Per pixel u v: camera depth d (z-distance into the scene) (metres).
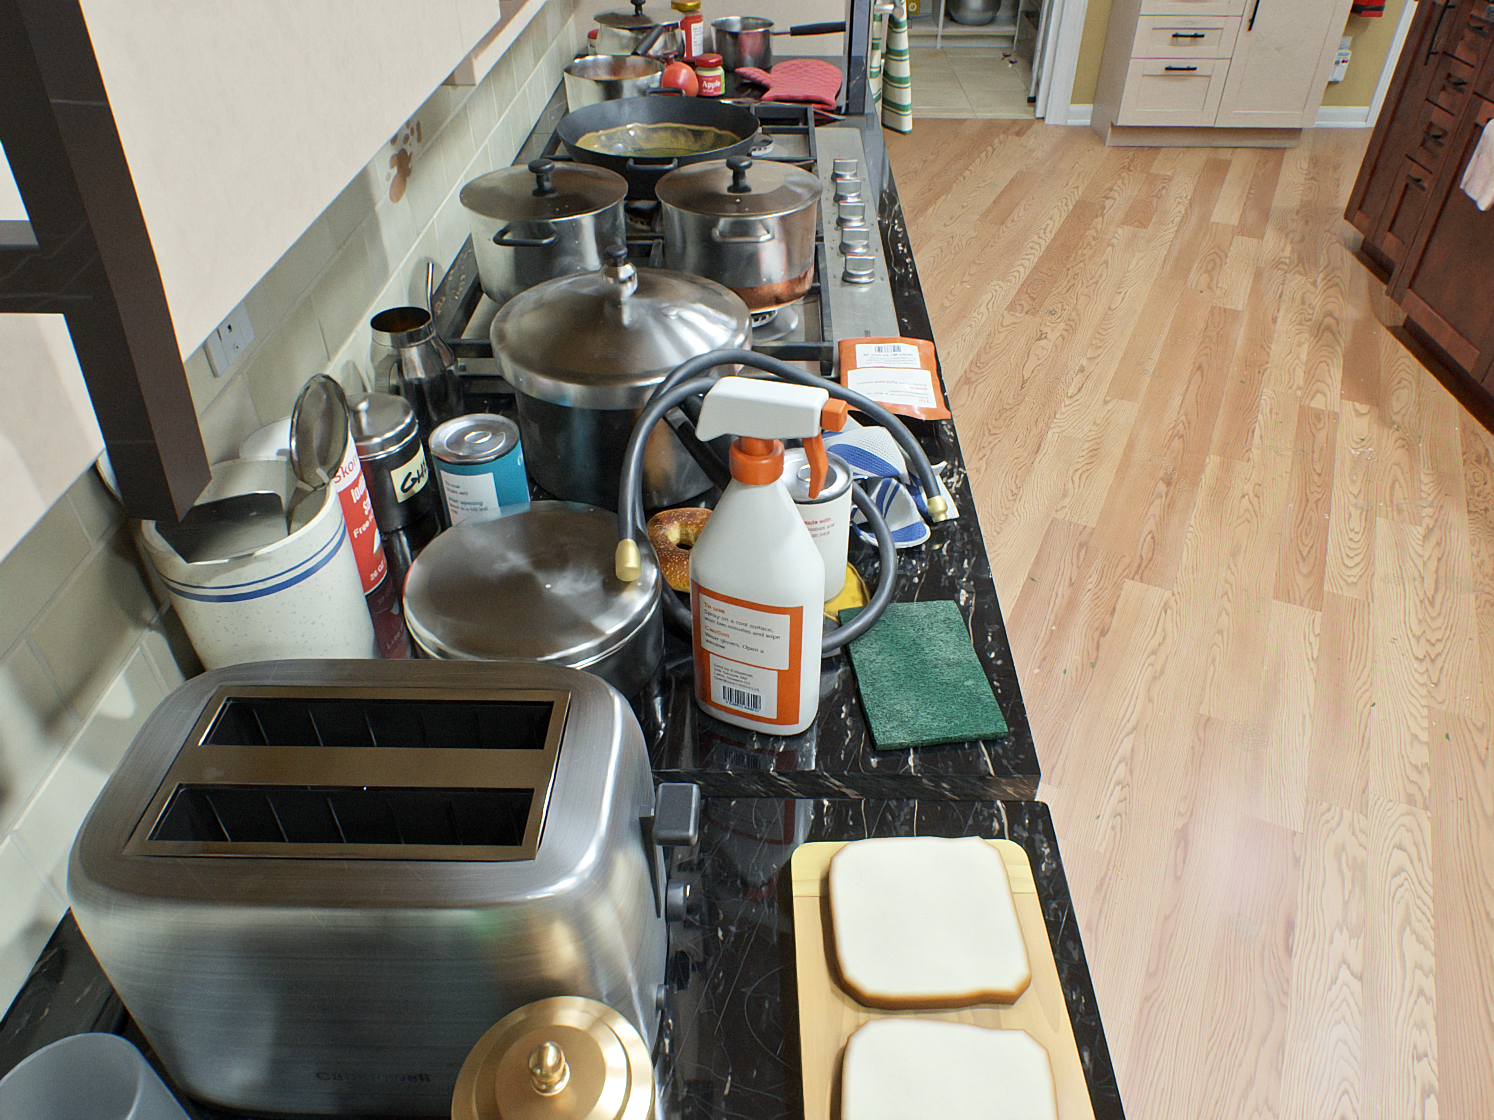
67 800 0.657
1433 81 3.233
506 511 0.858
